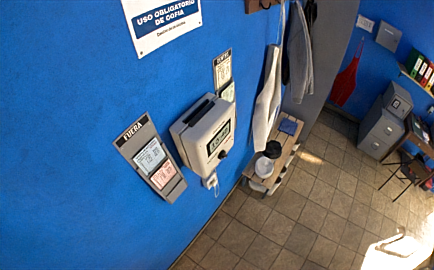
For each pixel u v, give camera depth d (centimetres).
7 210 14.1
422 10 55.4
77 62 21.4
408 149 170.6
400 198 142.5
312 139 217.6
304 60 102.6
